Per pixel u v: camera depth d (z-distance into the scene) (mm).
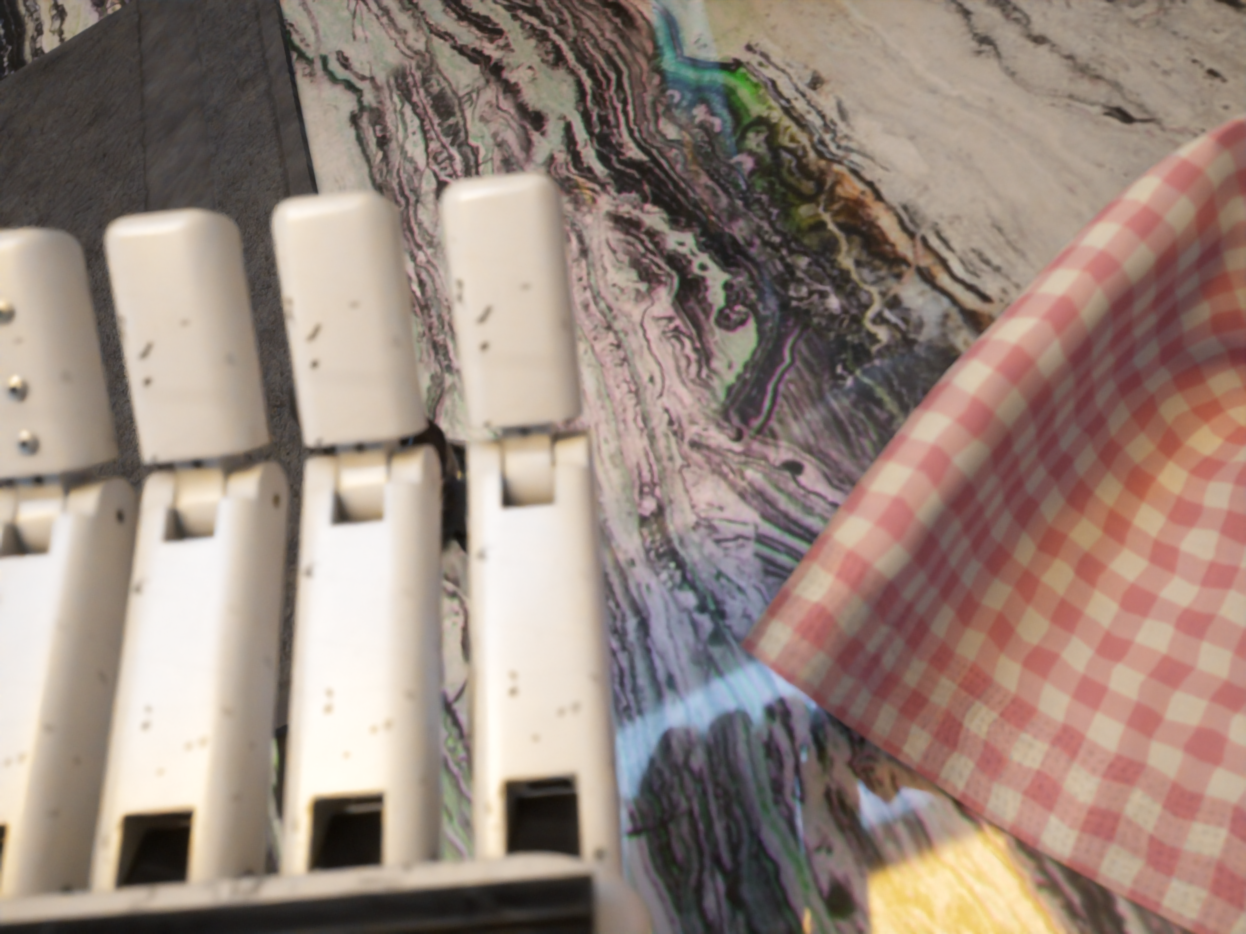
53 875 105
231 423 119
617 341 260
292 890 90
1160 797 171
